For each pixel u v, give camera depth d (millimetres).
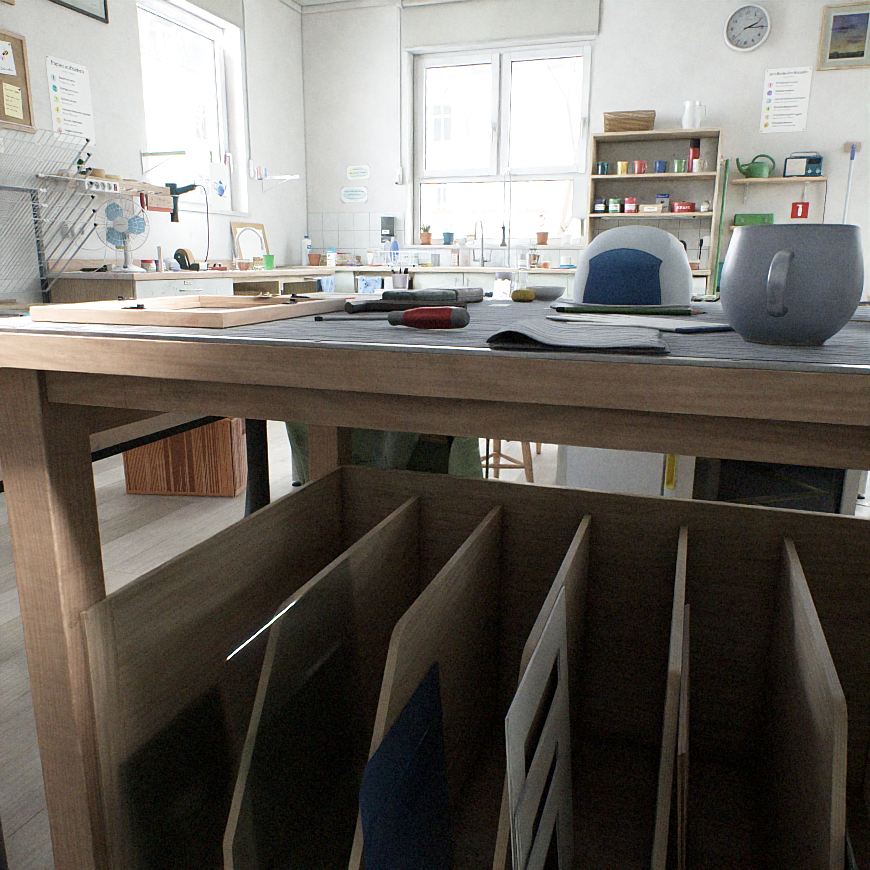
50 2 3927
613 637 1254
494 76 5997
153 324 683
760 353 516
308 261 6329
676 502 1171
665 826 709
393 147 6269
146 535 2672
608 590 1238
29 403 717
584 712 1301
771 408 474
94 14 4181
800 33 5177
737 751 1227
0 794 1381
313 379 575
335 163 6463
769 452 521
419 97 6224
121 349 628
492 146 6121
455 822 1100
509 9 5726
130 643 854
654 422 542
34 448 728
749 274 554
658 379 493
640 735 1277
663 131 5287
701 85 5439
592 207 5704
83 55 4159
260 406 646
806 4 5129
